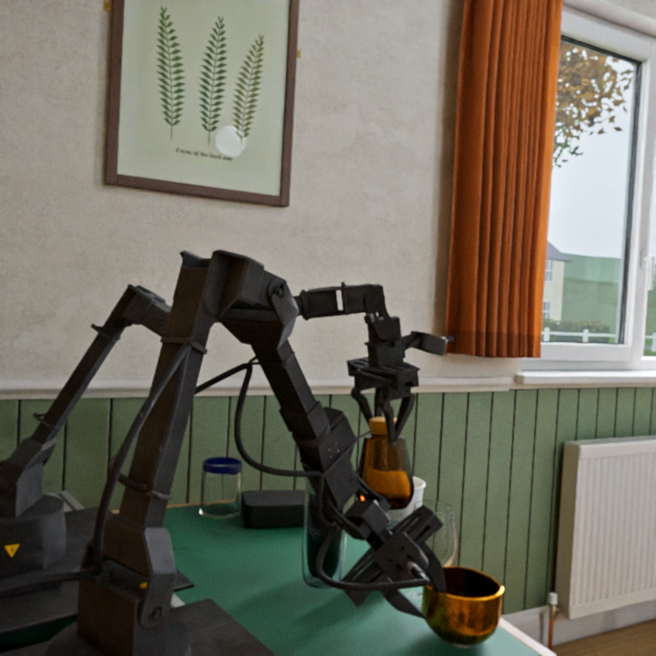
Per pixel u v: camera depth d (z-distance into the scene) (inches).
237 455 64.54
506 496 81.33
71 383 34.42
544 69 76.64
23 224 54.89
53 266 56.13
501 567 81.53
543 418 83.59
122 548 21.50
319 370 68.56
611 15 89.26
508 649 32.35
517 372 81.45
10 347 54.91
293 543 45.22
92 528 41.17
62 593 32.05
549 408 83.99
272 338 25.44
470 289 72.71
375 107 70.08
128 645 20.47
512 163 74.31
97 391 57.59
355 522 30.69
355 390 37.70
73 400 34.84
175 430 22.28
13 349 55.02
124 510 22.30
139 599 20.40
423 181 73.44
